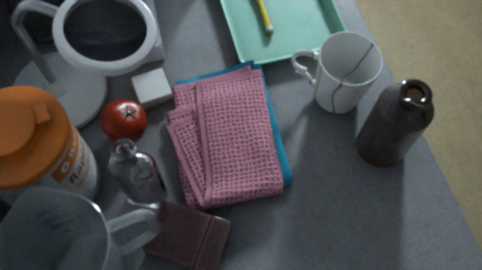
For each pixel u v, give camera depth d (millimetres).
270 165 626
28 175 483
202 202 616
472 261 608
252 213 632
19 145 481
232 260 605
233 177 623
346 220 630
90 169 595
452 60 1856
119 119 628
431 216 634
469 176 1639
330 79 617
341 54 684
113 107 634
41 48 747
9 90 527
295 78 729
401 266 604
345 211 636
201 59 742
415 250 614
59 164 510
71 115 676
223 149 641
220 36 763
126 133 630
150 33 523
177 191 645
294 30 768
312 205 639
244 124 657
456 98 1779
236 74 711
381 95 579
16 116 496
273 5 790
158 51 717
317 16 781
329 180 655
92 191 615
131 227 622
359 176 658
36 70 708
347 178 657
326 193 646
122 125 627
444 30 1921
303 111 703
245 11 784
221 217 629
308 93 717
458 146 1690
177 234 583
